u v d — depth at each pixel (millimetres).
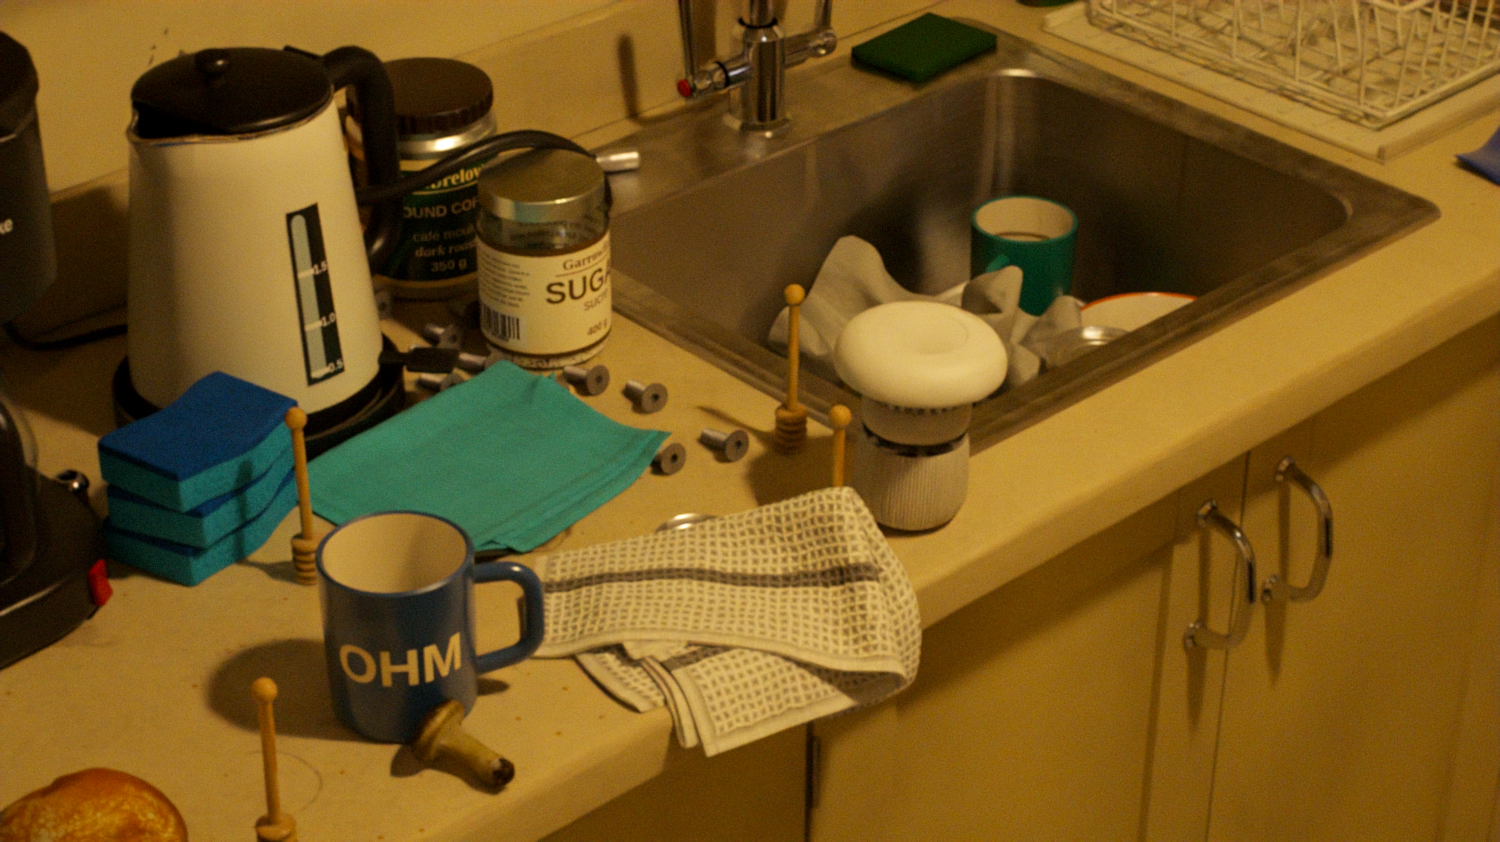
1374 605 2111
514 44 2060
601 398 1802
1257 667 2008
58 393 1805
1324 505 1907
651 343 1864
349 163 1892
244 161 1644
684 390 1811
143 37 1859
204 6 1883
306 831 1429
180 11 1871
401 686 1470
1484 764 2335
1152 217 2195
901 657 1593
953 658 1742
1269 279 1939
